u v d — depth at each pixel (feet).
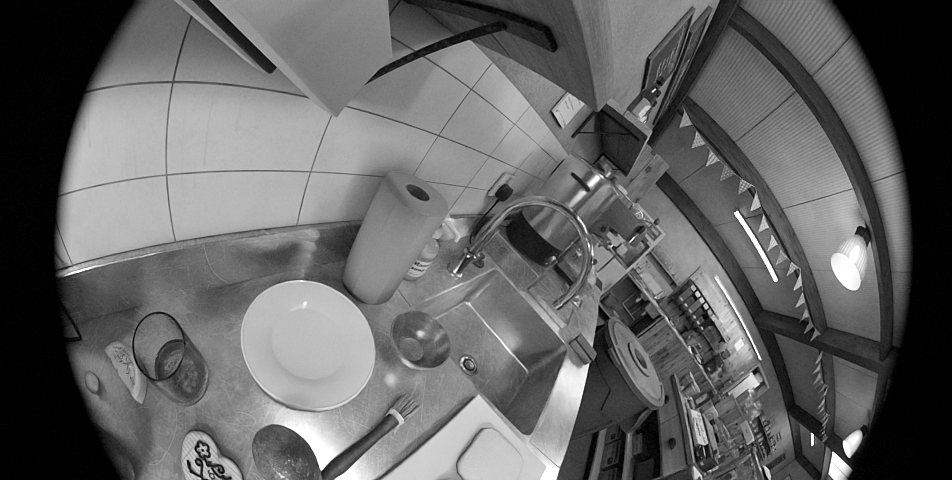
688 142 7.918
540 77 1.468
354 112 0.819
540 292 2.832
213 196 0.534
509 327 2.821
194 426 0.286
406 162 1.296
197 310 0.582
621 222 3.288
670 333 10.782
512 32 0.417
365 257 1.191
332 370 0.915
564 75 0.529
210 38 0.181
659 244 12.351
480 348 2.599
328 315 1.096
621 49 1.723
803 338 4.236
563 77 0.549
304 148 0.765
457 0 0.397
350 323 1.125
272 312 0.855
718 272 10.476
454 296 2.353
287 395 0.659
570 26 0.280
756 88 2.936
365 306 1.360
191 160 0.375
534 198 1.749
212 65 0.250
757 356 8.718
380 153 1.106
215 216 0.585
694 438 2.632
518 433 1.310
